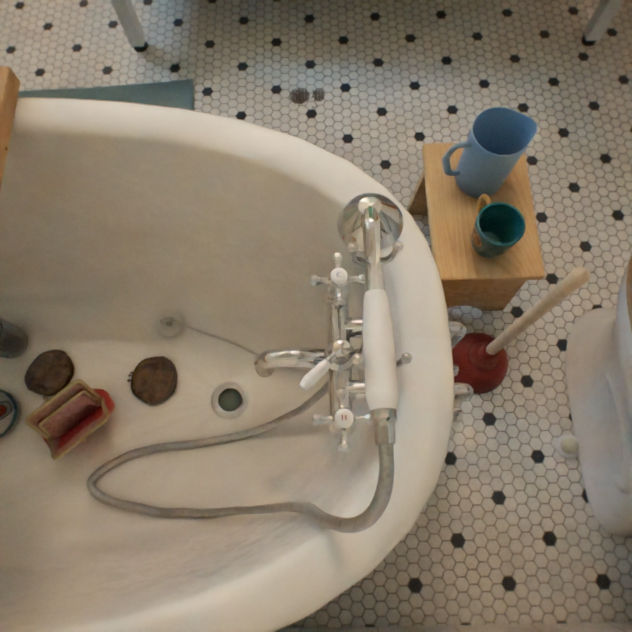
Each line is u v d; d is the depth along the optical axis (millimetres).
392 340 492
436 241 1040
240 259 961
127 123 719
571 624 1045
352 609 1068
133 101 1449
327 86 1464
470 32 1513
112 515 951
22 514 954
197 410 1007
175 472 972
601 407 1081
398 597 1074
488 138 1034
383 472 450
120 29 1538
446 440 590
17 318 1069
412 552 1099
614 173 1365
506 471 1145
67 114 724
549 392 1196
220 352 1041
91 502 959
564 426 1172
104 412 946
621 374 890
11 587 752
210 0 1566
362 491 581
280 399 1004
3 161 694
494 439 1166
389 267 656
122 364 1037
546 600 1068
